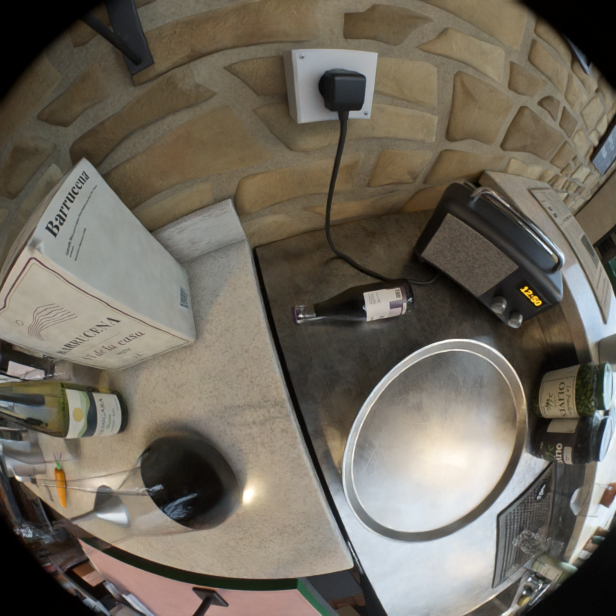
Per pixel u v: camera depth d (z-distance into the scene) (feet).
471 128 0.680
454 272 0.986
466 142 0.818
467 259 0.858
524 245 0.624
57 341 0.383
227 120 0.543
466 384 0.888
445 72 0.403
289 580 0.516
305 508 0.610
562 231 0.769
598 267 0.657
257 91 0.471
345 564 0.463
